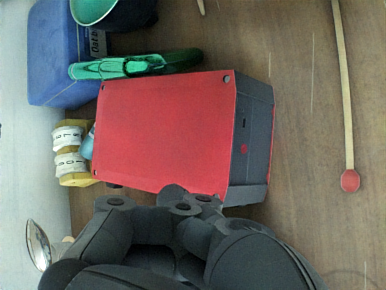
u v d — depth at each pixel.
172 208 0.140
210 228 0.127
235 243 0.098
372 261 0.233
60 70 0.421
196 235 0.128
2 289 0.432
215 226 0.120
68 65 0.410
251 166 0.276
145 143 0.308
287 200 0.289
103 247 0.105
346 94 0.252
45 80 0.447
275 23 0.308
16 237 0.467
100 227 0.116
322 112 0.274
